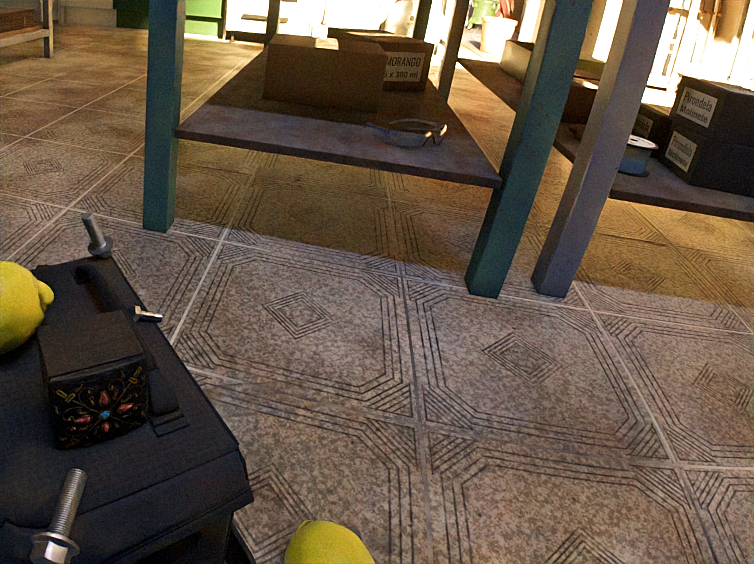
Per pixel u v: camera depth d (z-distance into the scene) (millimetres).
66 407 276
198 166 1282
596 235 1015
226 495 289
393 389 612
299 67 1058
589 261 912
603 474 476
